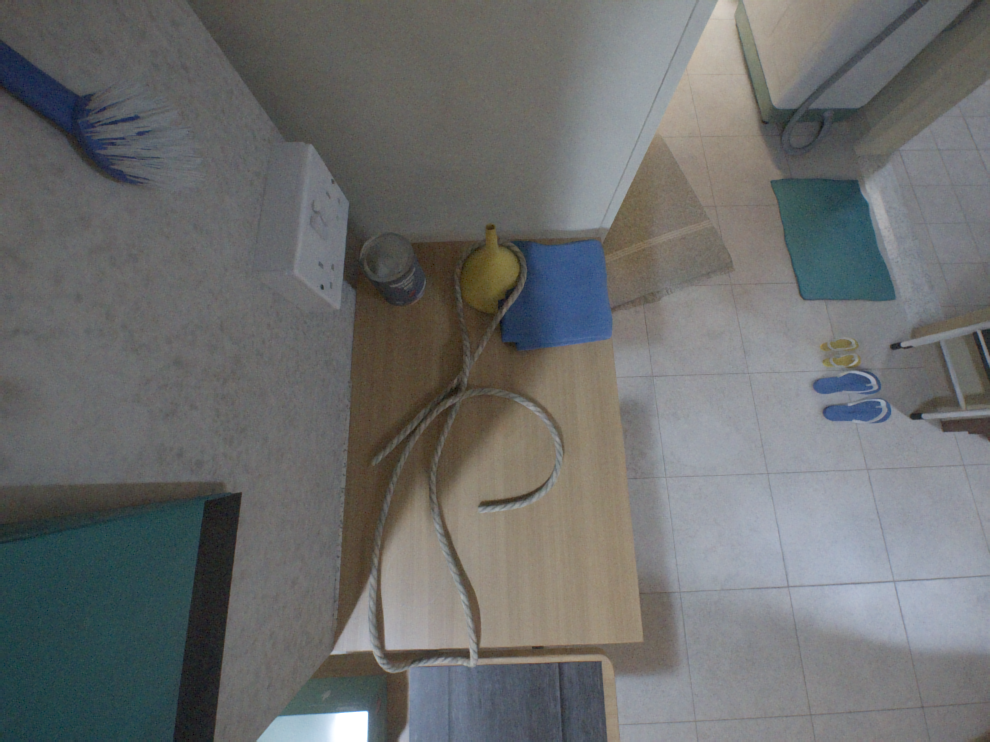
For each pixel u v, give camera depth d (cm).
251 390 29.2
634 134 39.8
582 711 49.1
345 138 39.1
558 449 44.9
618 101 35.9
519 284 47.0
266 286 31.5
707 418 131.8
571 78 33.5
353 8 27.4
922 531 122.1
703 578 119.4
